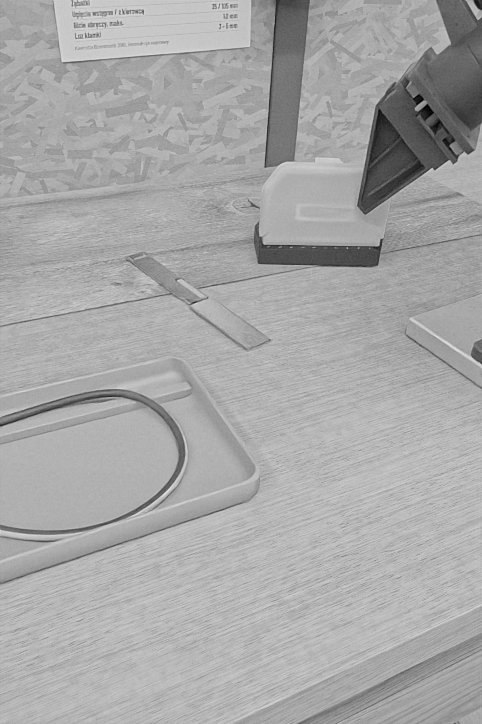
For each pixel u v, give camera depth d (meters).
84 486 0.379
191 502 0.355
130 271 0.591
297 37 0.764
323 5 0.761
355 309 0.561
